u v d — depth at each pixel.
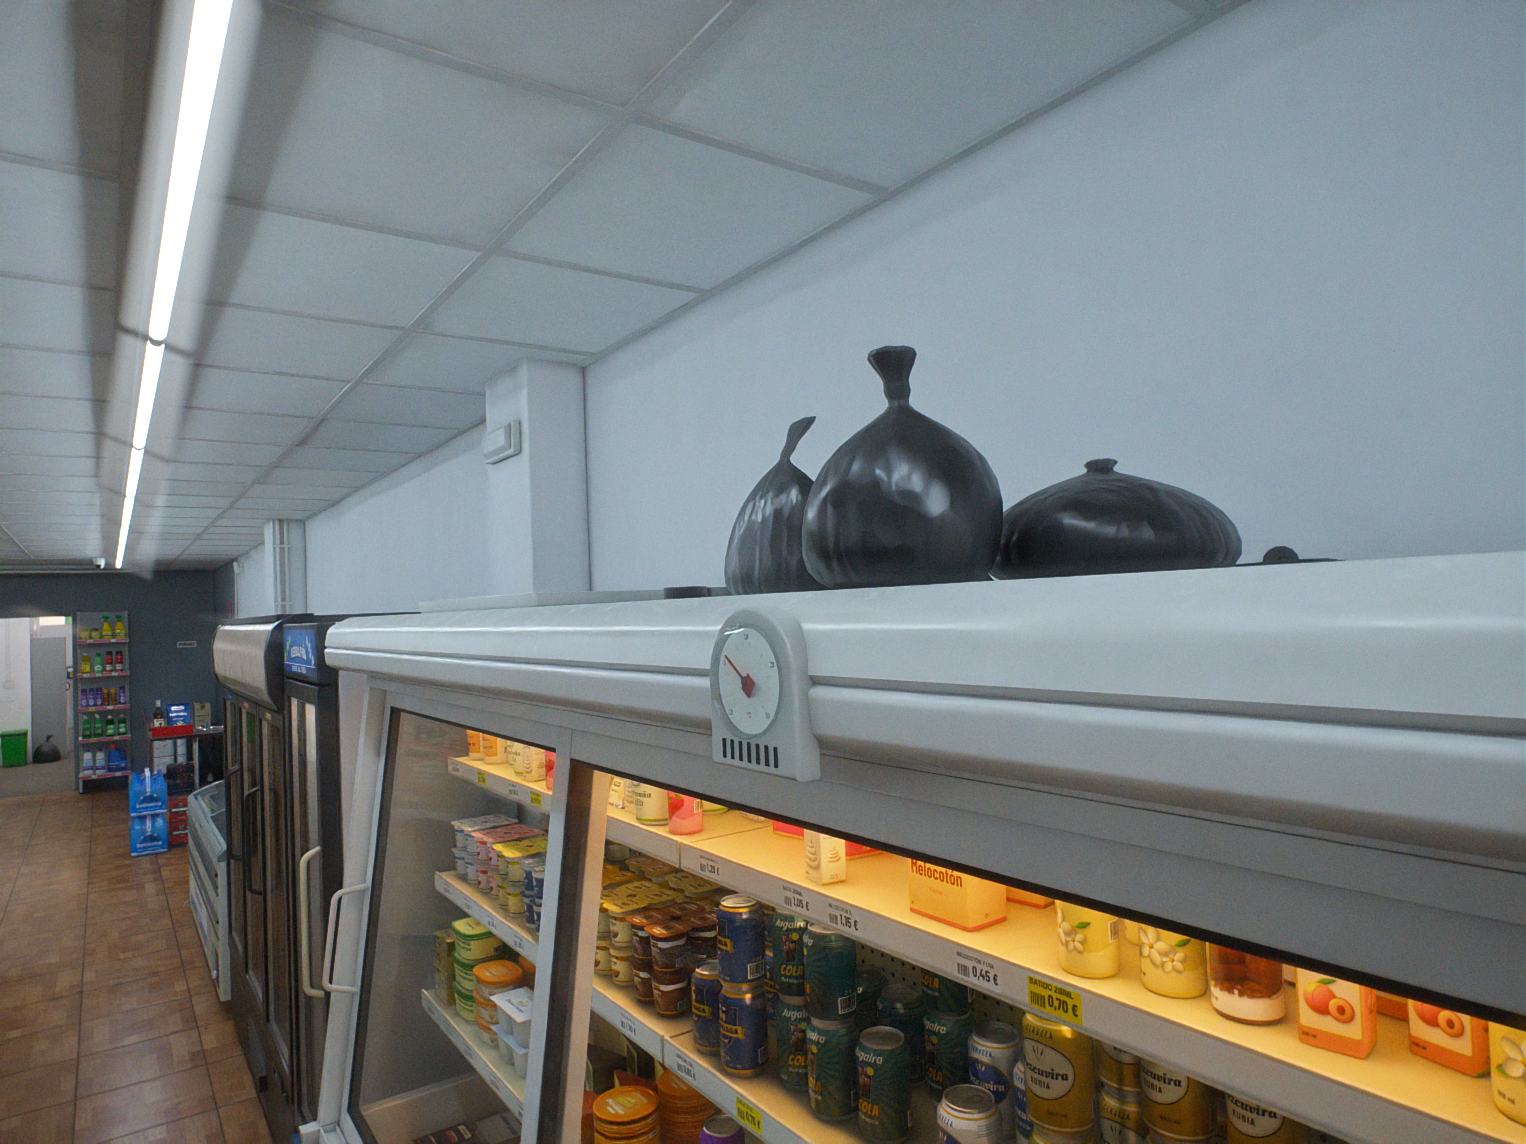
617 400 2.593
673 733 1.054
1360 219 1.064
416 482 4.252
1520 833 0.351
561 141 1.453
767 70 1.283
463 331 2.397
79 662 11.071
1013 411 1.472
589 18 1.156
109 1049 4.147
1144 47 1.254
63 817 9.401
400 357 2.618
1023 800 0.653
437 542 4.002
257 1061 3.606
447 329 2.375
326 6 1.114
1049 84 1.345
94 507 5.529
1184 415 1.240
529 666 1.161
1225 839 0.535
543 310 2.256
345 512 5.494
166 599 11.605
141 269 1.908
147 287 1.887
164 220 1.569
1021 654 0.542
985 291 1.514
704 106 1.370
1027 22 1.197
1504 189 0.955
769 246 1.909
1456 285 0.990
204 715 11.183
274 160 1.479
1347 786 0.398
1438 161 1.001
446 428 3.590
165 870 7.186
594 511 2.725
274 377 2.776
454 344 2.513
